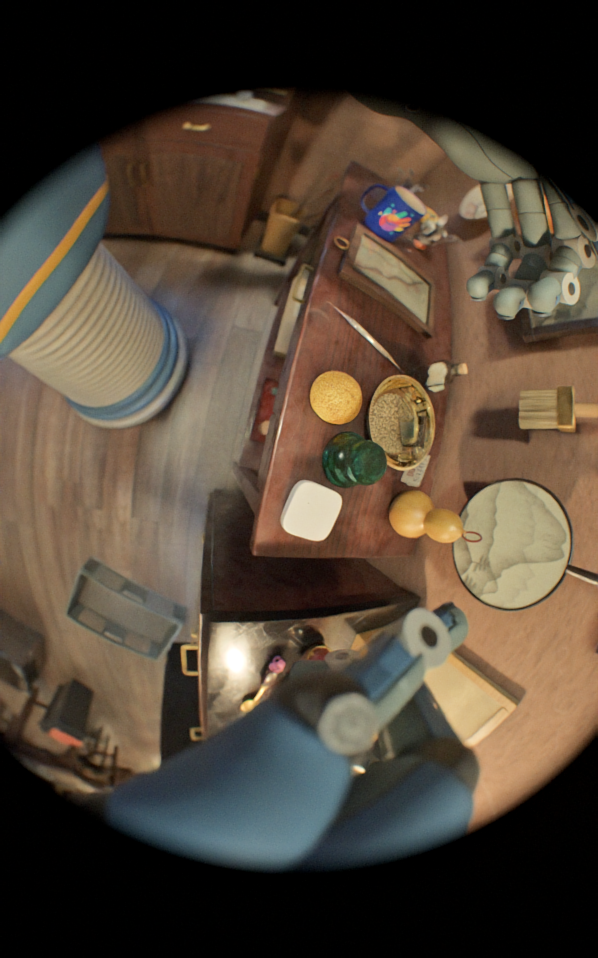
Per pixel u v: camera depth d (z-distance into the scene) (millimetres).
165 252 687
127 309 377
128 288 356
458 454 361
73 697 663
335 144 263
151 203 378
